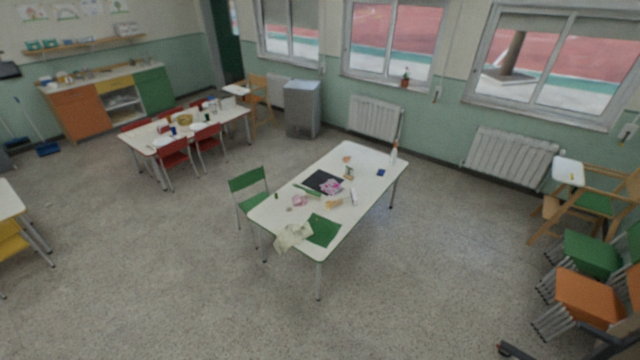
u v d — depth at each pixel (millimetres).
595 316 1865
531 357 1972
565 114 3087
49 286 2579
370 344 2164
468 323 2285
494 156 3480
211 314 2360
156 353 2125
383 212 3318
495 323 2284
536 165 3248
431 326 2268
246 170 4022
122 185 3766
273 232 2234
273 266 2733
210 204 3452
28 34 4057
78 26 4450
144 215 3308
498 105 3370
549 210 2819
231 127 5100
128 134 3664
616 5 2429
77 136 4551
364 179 2778
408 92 3891
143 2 5019
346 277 2630
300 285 2568
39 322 2317
